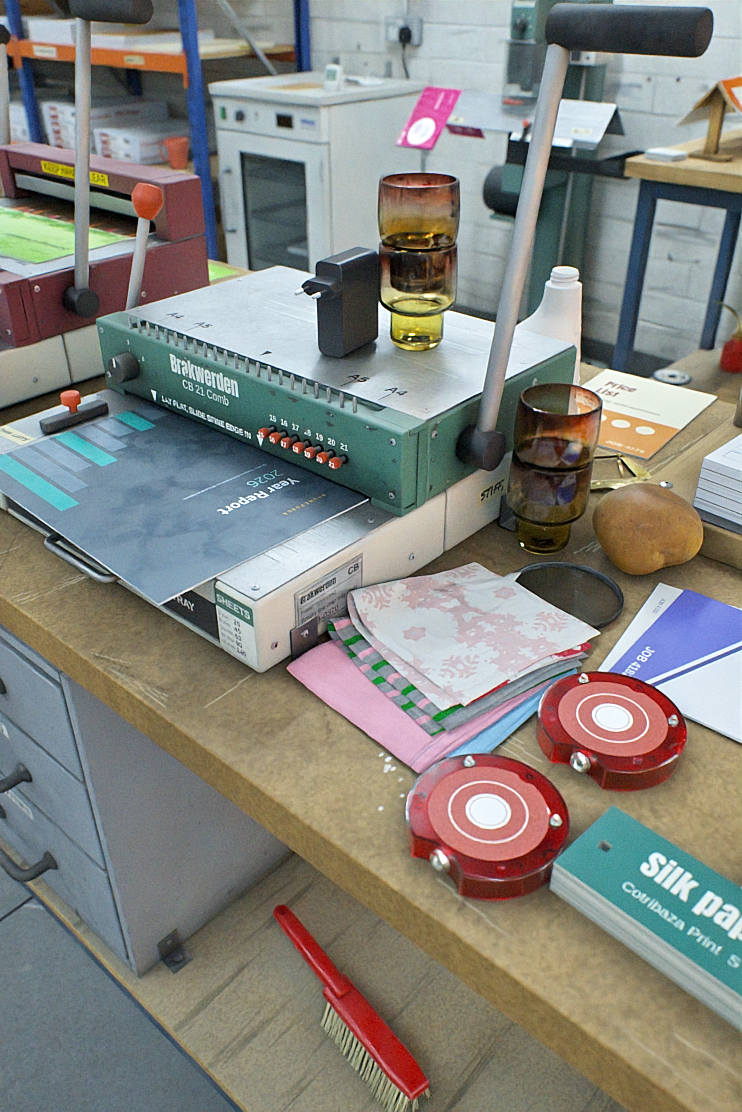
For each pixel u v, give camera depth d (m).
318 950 1.121
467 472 0.798
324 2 3.595
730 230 2.803
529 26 2.566
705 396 1.128
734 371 2.844
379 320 0.924
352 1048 1.072
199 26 4.093
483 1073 1.066
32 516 0.853
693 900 0.501
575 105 2.609
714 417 1.082
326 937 1.214
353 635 0.713
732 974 0.465
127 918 1.102
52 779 1.054
